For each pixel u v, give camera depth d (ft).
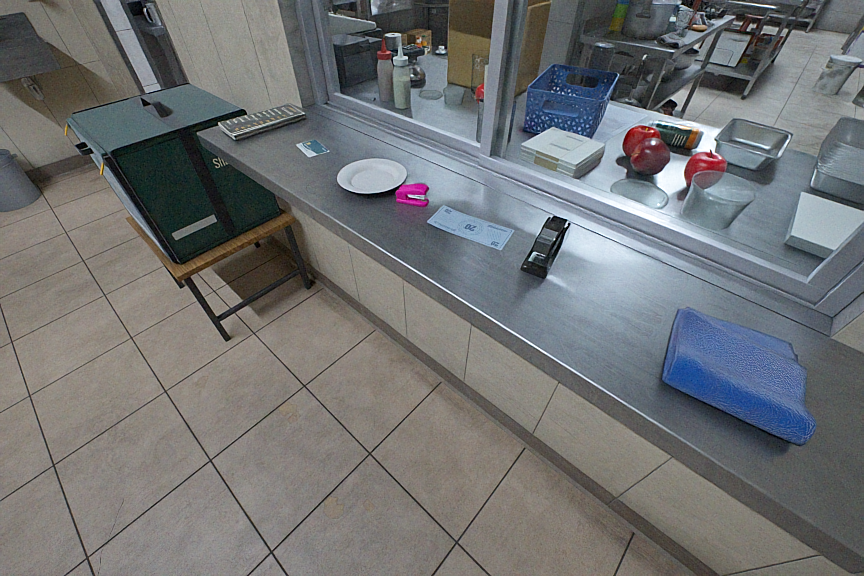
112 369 5.007
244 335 5.421
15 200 7.702
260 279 6.250
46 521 3.713
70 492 3.913
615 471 3.376
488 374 3.999
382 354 5.189
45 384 4.836
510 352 3.487
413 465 4.143
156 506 3.833
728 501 2.622
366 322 5.591
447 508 3.839
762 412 1.282
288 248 6.323
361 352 5.213
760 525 2.535
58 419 4.495
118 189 4.078
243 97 4.376
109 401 4.673
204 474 4.065
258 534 3.667
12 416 4.514
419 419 4.523
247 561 3.508
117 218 7.536
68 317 5.661
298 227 5.462
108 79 8.650
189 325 5.552
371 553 3.562
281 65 3.469
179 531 3.676
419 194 2.311
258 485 3.990
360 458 4.197
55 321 5.604
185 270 4.340
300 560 3.518
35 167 8.429
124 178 3.563
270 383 4.867
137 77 7.288
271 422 4.492
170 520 3.744
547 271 1.900
